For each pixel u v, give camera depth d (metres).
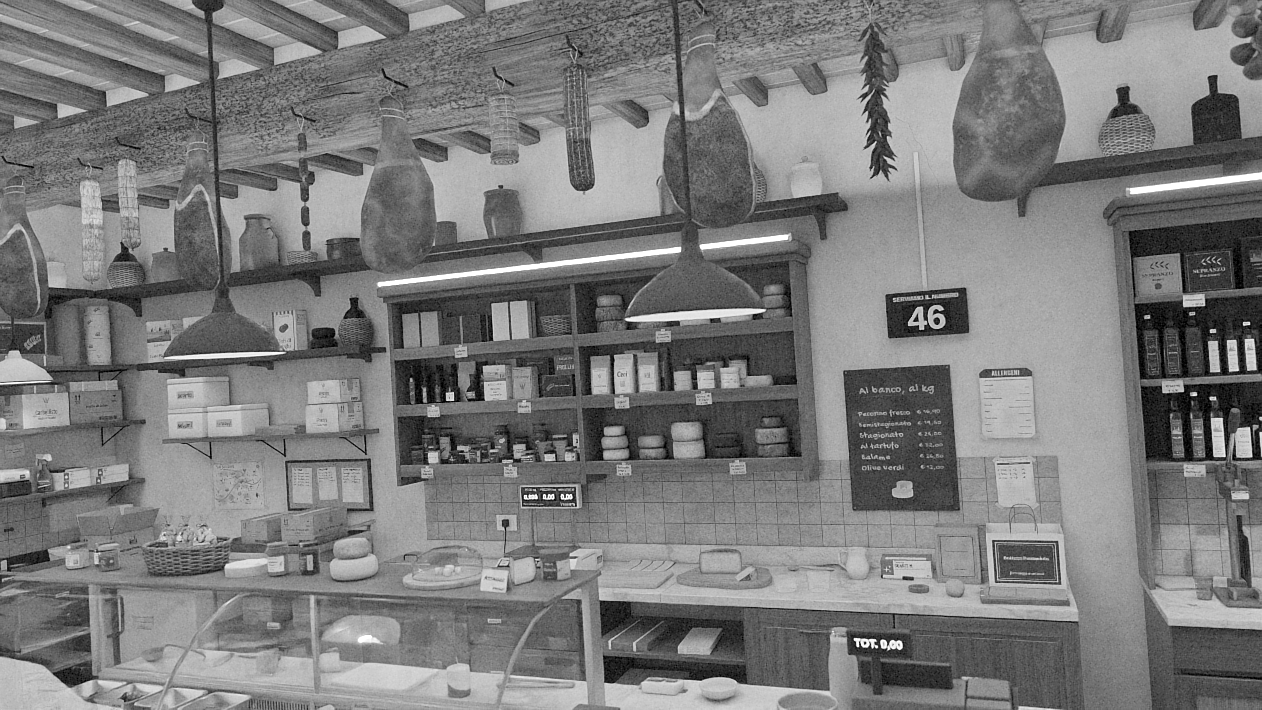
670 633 4.109
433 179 4.929
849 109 4.065
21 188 3.744
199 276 3.272
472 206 4.833
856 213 4.053
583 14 2.834
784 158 4.179
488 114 3.105
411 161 2.954
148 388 5.773
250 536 4.913
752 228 4.239
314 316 5.250
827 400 4.105
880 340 4.014
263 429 5.087
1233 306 3.490
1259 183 3.174
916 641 3.388
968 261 3.871
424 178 2.957
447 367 4.882
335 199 5.190
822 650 3.524
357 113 3.184
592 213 4.559
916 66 3.953
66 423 5.321
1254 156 3.401
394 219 2.934
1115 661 3.658
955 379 3.893
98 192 3.603
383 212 2.942
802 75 3.833
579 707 2.122
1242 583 3.229
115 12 2.790
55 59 3.147
